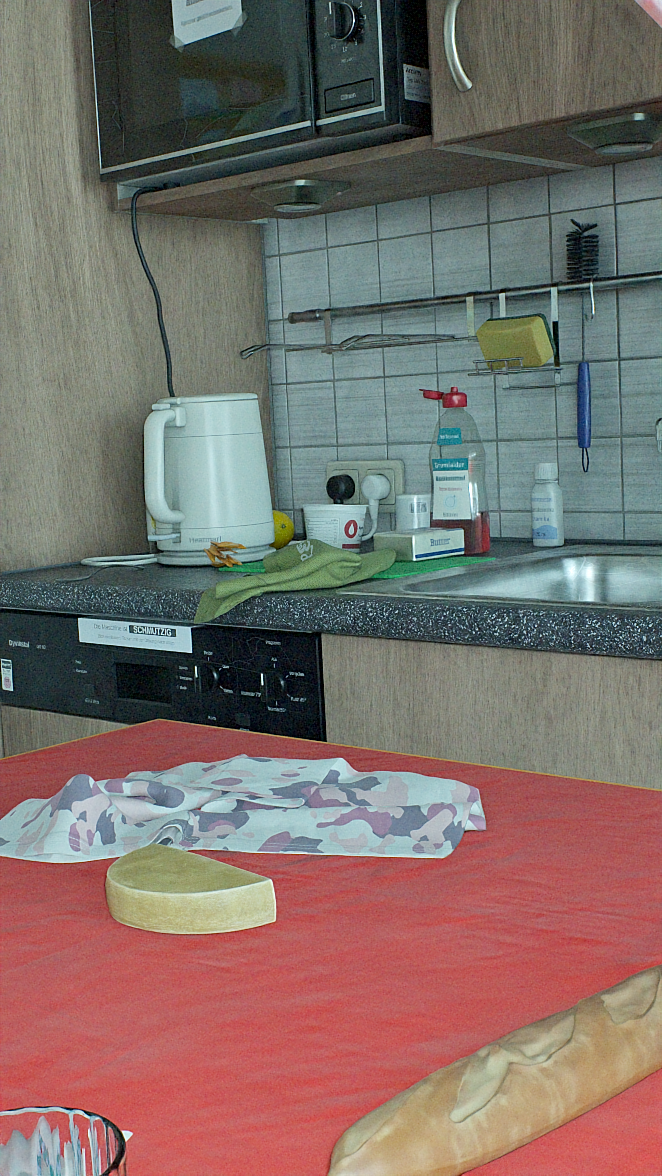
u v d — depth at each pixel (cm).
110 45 202.8
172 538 197.8
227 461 198.7
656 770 136.5
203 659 175.1
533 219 204.7
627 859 103.5
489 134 170.2
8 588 196.2
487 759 149.3
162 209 215.4
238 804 122.0
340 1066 73.2
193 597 172.7
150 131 199.5
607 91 158.0
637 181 193.5
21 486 205.5
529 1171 62.2
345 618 157.1
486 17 166.8
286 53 181.6
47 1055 76.2
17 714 201.5
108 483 217.0
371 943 89.8
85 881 105.0
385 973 84.9
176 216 223.5
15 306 203.6
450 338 210.1
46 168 206.5
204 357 230.2
